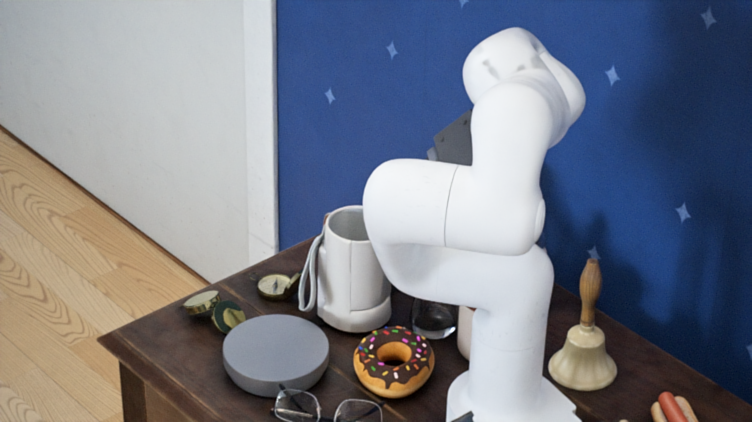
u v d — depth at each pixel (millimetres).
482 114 1681
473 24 2339
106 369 2945
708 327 2202
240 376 2098
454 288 1880
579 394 2122
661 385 2139
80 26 3166
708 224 2138
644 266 2253
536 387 1957
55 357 2969
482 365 1933
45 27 3271
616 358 2181
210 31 2841
